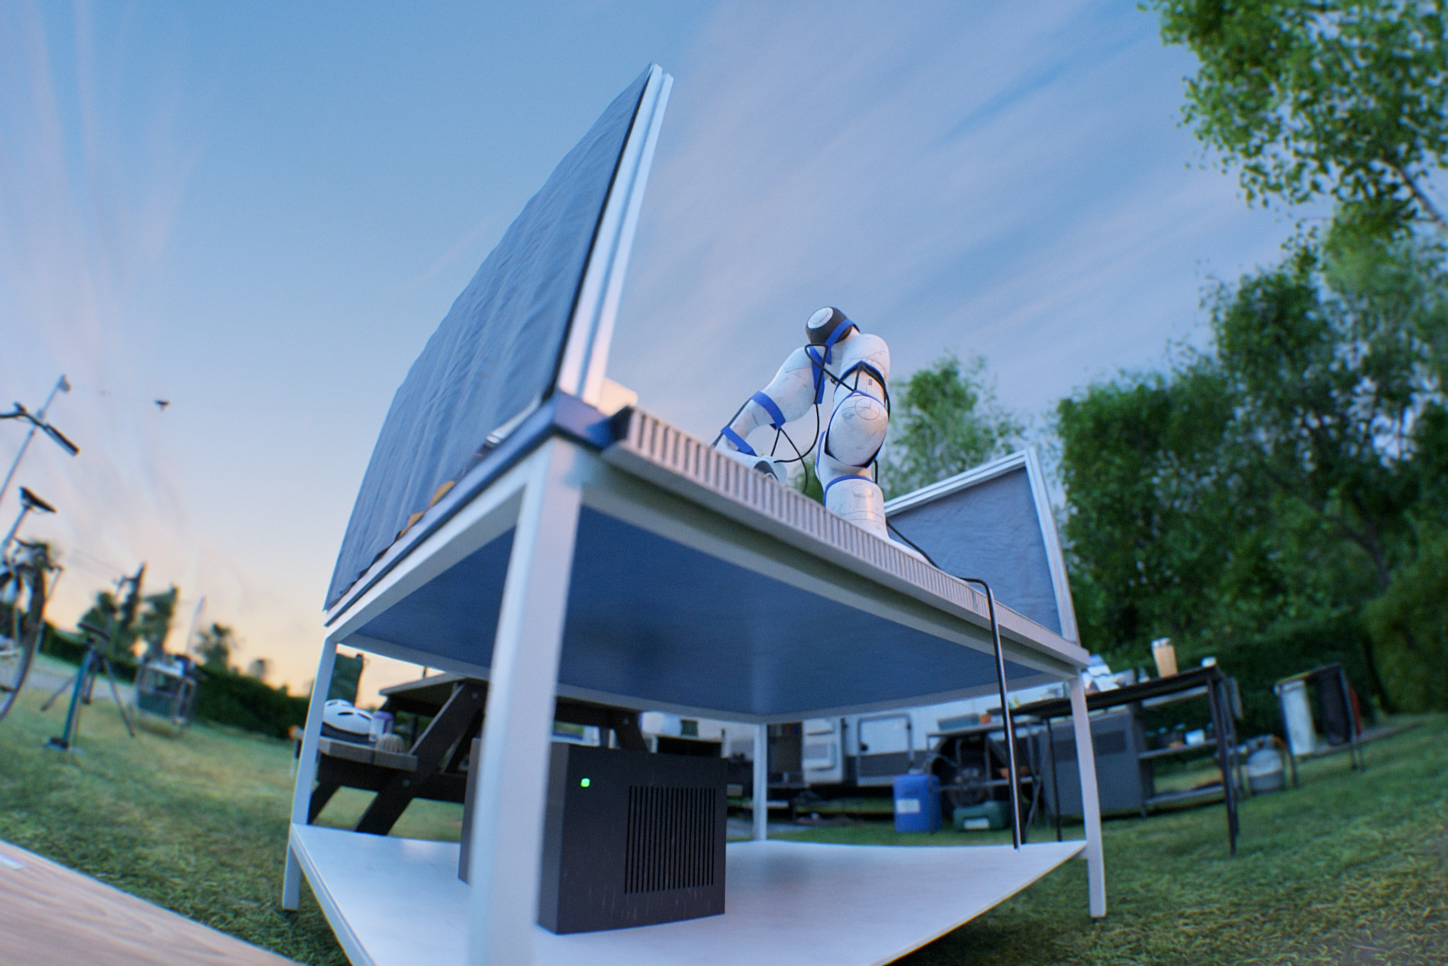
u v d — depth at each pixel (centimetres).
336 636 114.0
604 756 76.7
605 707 197.4
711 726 658.6
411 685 206.5
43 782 90.7
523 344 56.9
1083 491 1265.6
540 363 51.3
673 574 74.7
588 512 59.1
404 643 128.8
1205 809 244.0
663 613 90.9
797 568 63.4
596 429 48.1
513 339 61.8
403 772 141.3
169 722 516.1
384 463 116.3
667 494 53.0
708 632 100.8
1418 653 298.3
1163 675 191.8
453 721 158.4
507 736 34.2
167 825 113.2
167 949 25.9
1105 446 1341.7
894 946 58.9
